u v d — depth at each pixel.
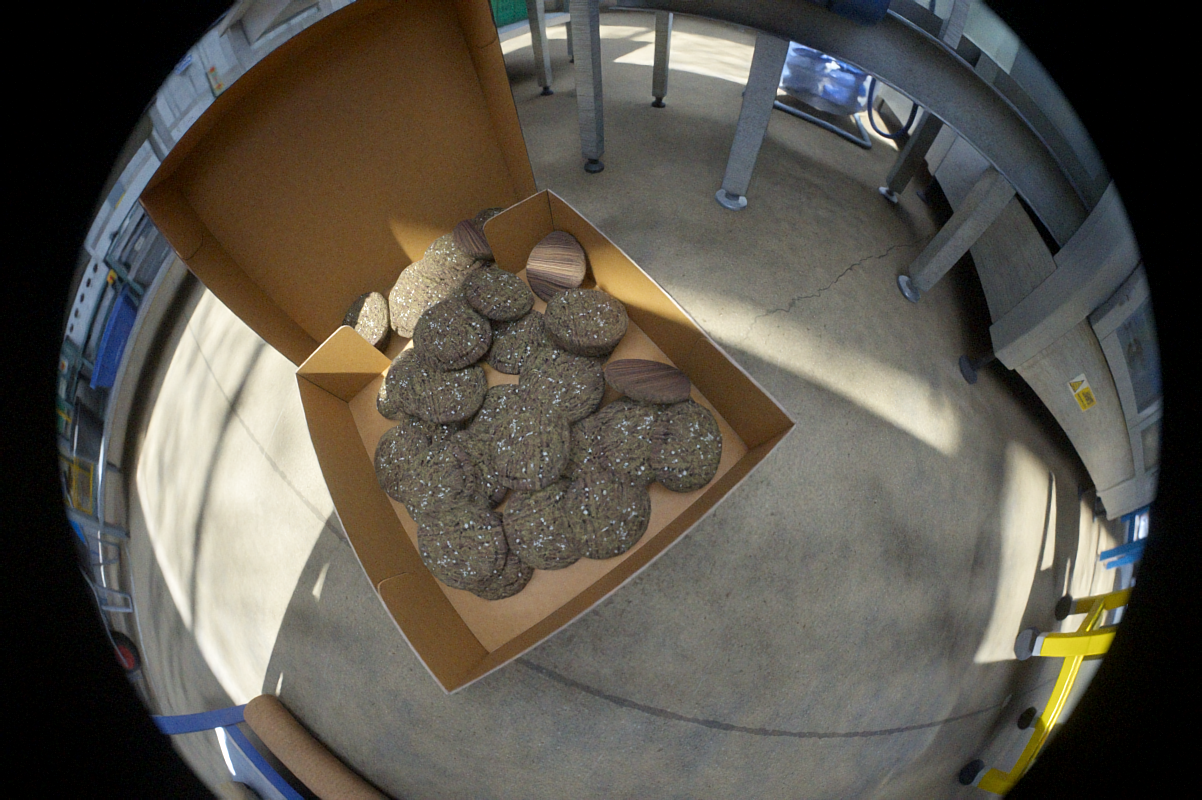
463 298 0.368
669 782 0.226
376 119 0.227
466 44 0.211
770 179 0.515
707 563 0.318
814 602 0.296
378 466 0.331
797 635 0.285
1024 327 0.222
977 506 0.309
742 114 0.321
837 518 0.325
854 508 0.328
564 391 0.341
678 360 0.367
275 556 0.309
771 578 0.309
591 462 0.337
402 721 0.247
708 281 0.427
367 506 0.285
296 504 0.336
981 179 0.188
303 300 0.317
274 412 0.382
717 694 0.268
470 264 0.382
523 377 0.348
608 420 0.324
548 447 0.306
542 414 0.323
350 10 0.073
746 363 0.388
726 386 0.304
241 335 0.444
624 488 0.304
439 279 0.375
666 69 0.515
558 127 0.585
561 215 0.361
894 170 0.464
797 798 0.190
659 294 0.301
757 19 0.192
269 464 0.354
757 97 0.287
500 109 0.279
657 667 0.283
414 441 0.331
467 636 0.278
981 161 0.258
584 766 0.238
